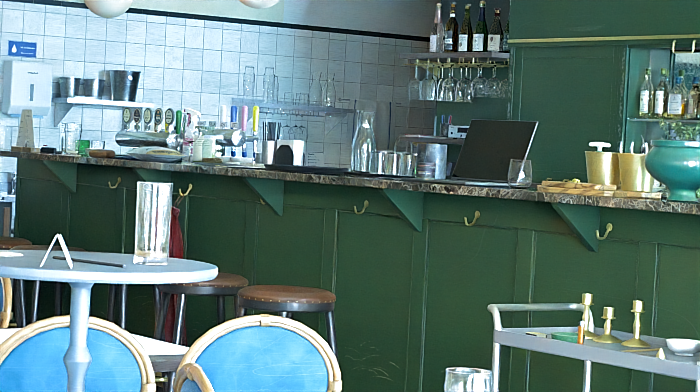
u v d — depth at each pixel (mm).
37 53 11516
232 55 12370
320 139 12837
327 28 12817
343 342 7032
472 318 6383
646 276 5669
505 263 6243
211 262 7871
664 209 5268
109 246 8657
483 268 6341
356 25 12974
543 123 10044
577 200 5576
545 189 5722
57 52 11598
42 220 9271
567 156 9873
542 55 10060
